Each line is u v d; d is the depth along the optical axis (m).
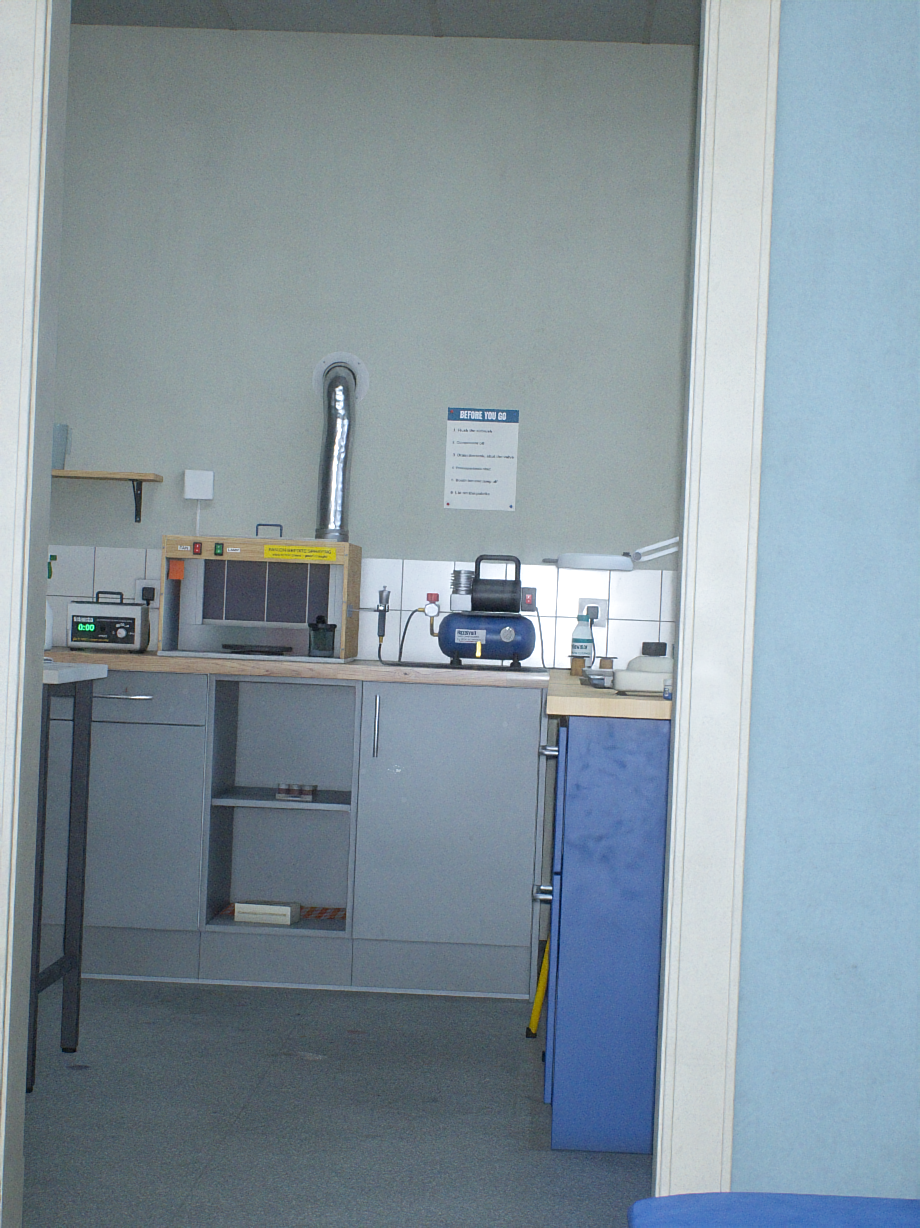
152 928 7.224
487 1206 4.706
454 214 7.773
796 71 4.000
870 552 3.996
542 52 7.763
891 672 3.995
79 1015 6.641
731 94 3.986
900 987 3.994
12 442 4.029
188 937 7.285
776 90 3.977
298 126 7.791
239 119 7.798
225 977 7.281
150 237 7.808
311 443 7.790
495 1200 4.757
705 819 3.988
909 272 3.993
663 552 6.577
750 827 4.003
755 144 3.984
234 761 7.744
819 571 3.999
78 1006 6.110
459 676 7.151
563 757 5.228
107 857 7.229
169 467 7.806
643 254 7.751
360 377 7.777
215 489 7.801
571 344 7.760
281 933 7.230
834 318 3.998
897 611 3.994
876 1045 3.996
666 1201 2.143
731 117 3.986
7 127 4.029
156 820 7.223
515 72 7.766
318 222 7.789
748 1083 4.003
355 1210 4.632
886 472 3.995
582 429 7.758
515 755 7.185
